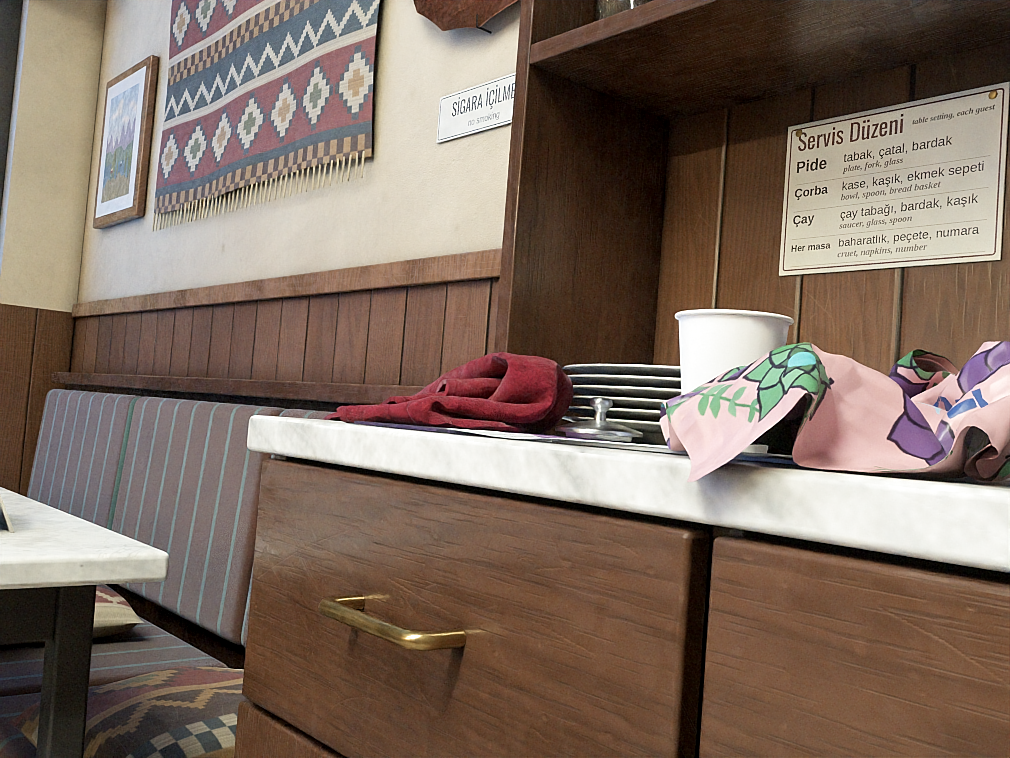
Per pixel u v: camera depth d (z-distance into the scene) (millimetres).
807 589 410
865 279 889
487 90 1374
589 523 509
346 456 694
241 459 1673
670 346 1055
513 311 937
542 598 530
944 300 831
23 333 2617
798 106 959
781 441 491
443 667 589
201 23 2158
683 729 459
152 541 1894
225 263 1994
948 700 362
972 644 357
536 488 542
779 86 952
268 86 1884
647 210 1062
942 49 836
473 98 1397
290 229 1793
